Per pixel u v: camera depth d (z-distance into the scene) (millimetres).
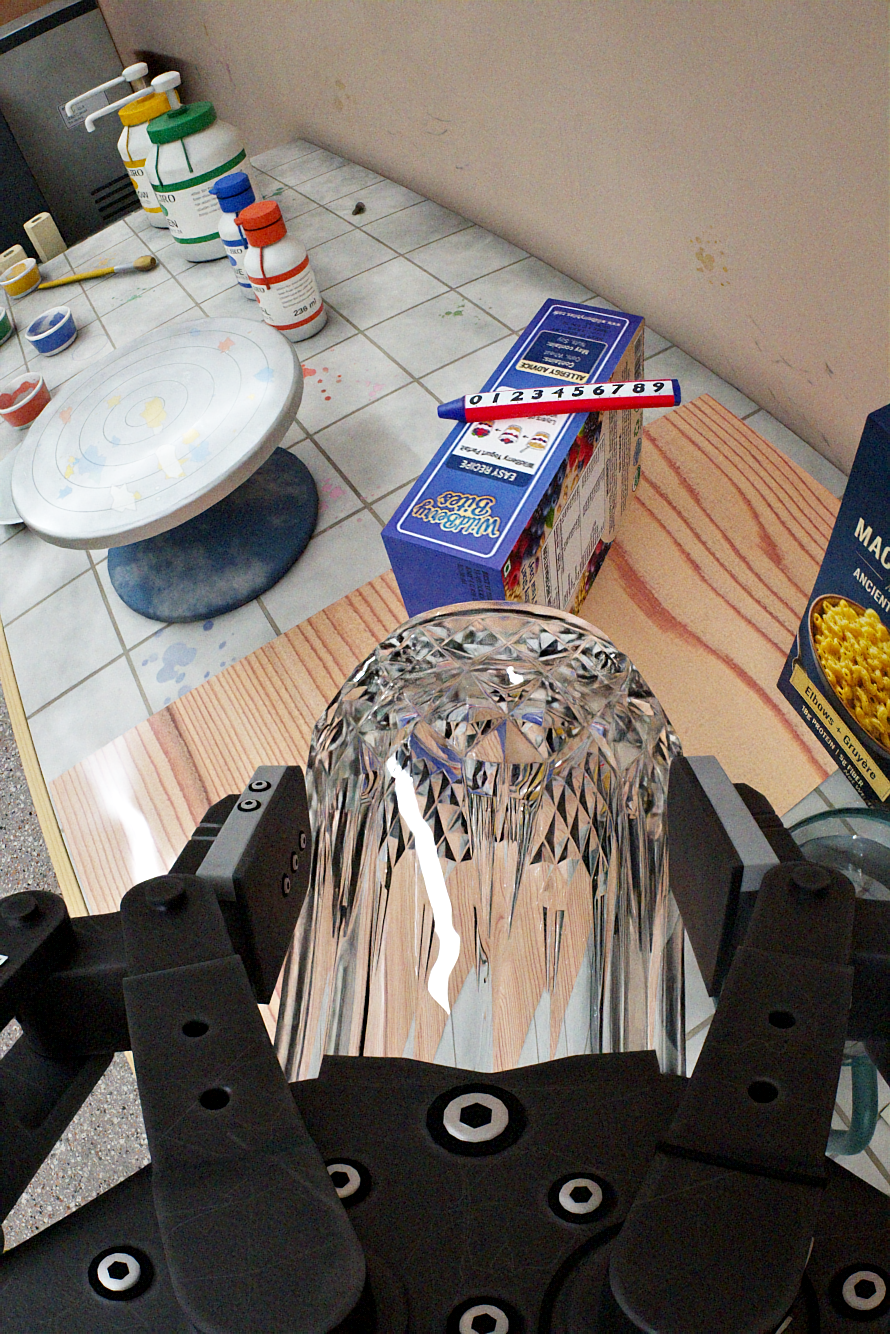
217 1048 60
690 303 548
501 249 714
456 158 697
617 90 450
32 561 602
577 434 365
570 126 522
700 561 484
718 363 564
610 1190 50
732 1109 50
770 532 486
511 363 400
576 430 366
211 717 489
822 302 426
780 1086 51
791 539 481
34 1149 74
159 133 675
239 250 682
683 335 581
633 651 461
